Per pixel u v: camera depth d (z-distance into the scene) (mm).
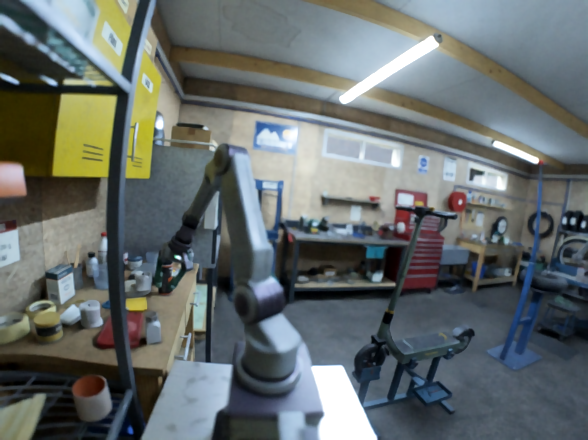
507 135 3365
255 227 459
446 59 1856
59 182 862
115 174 473
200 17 1680
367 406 1454
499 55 1573
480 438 1149
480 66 1637
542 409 1331
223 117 3107
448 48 1539
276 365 387
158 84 1234
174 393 559
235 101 3080
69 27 226
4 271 573
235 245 471
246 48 2166
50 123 481
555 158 3829
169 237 1548
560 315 2879
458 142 4121
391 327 2627
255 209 475
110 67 355
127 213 1461
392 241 3233
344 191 3665
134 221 1478
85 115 612
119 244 496
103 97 696
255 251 434
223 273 3372
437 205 4156
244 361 420
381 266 4010
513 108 2411
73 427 670
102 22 568
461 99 2568
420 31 1465
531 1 1030
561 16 1078
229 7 1560
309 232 3141
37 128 472
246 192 475
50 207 813
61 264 824
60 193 877
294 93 3244
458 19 1332
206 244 1615
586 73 1461
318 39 1917
